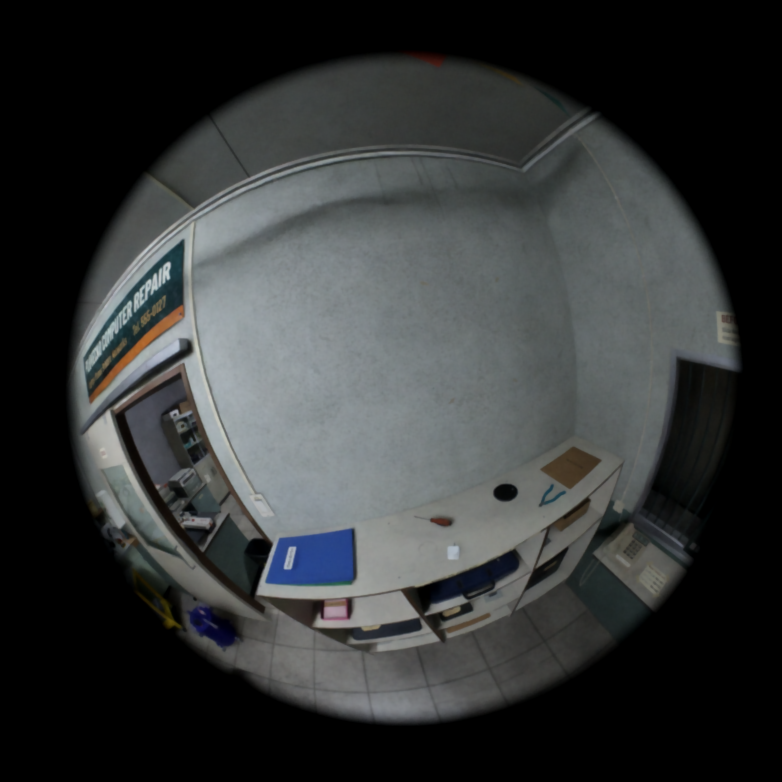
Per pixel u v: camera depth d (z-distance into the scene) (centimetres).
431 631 59.5
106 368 33.6
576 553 77.7
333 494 69.5
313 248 53.2
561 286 70.6
